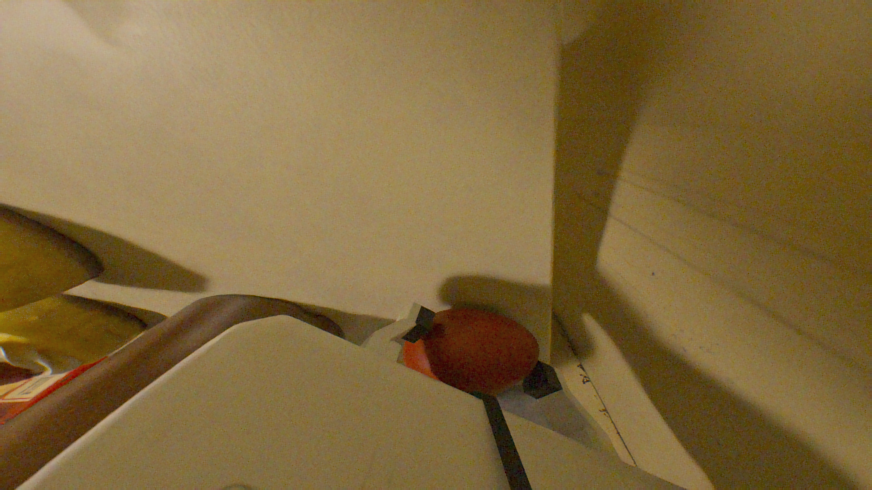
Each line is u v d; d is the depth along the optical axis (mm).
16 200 102
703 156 80
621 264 146
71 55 63
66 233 117
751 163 67
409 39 57
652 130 97
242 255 123
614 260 153
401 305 154
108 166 88
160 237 116
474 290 137
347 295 148
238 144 79
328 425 53
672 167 92
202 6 55
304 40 58
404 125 72
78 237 119
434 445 59
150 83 67
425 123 71
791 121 57
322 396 57
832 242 56
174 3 55
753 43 60
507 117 69
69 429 82
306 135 76
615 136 120
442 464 57
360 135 75
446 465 57
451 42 57
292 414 52
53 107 73
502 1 52
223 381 51
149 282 148
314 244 114
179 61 63
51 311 154
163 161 85
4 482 69
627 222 129
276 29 57
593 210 162
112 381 98
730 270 81
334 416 55
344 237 109
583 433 97
